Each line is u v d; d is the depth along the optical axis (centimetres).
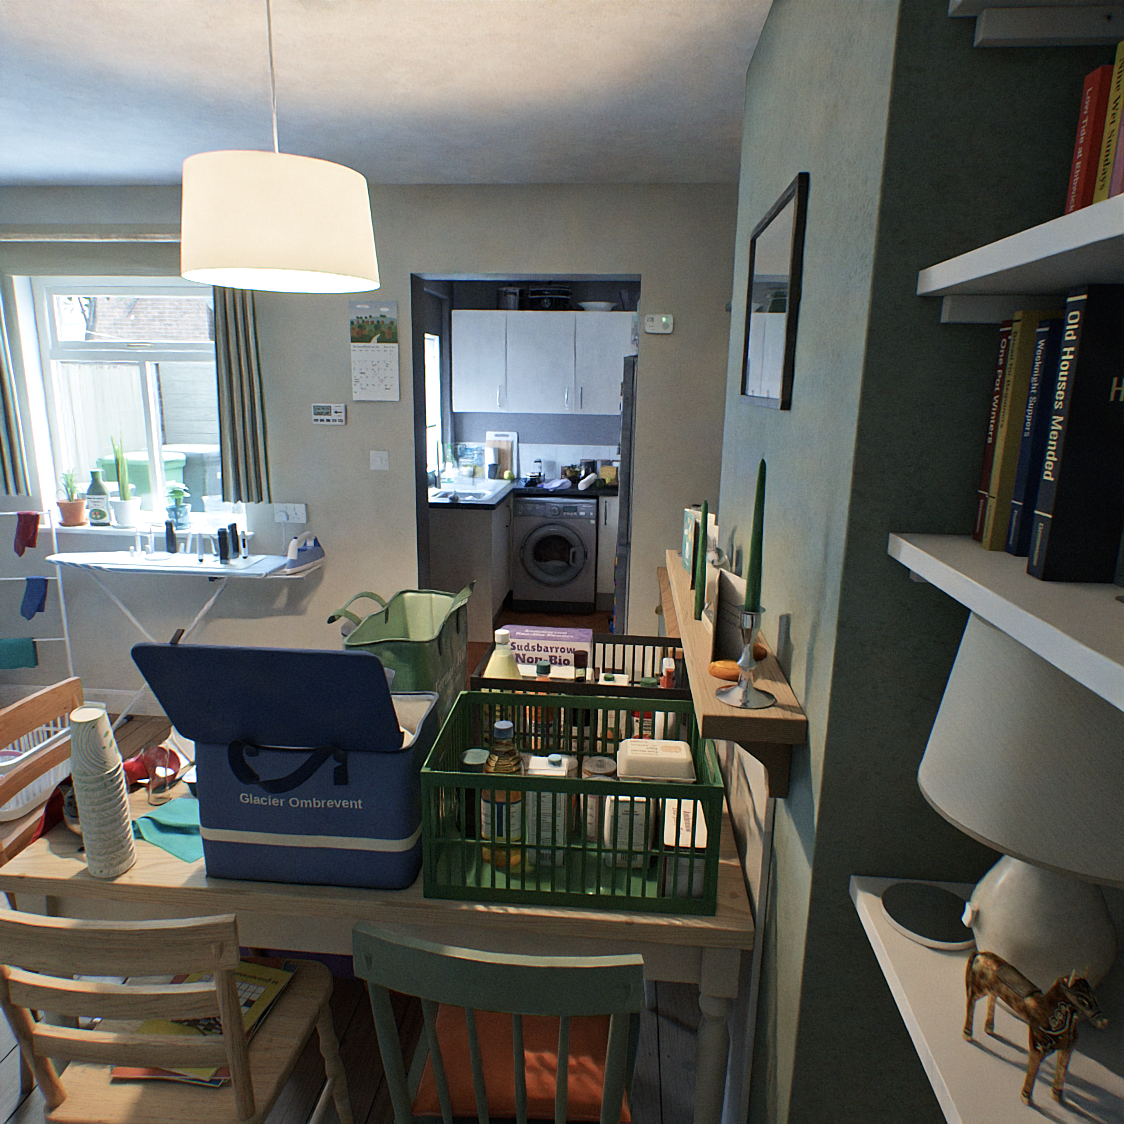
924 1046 77.9
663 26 175.5
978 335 88.3
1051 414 70.5
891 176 85.6
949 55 82.5
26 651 366.7
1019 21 79.3
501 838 146.1
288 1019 149.5
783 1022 118.5
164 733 366.7
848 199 98.8
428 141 263.6
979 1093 72.2
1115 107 74.4
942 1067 74.9
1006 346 83.8
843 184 101.4
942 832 101.9
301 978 159.7
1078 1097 72.0
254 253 139.2
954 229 86.2
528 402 567.2
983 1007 82.2
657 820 164.1
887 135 84.8
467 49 189.5
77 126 253.9
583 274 325.6
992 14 79.3
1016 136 83.6
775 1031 123.9
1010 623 63.7
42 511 368.7
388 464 347.6
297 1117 177.9
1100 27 78.7
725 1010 139.3
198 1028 141.7
